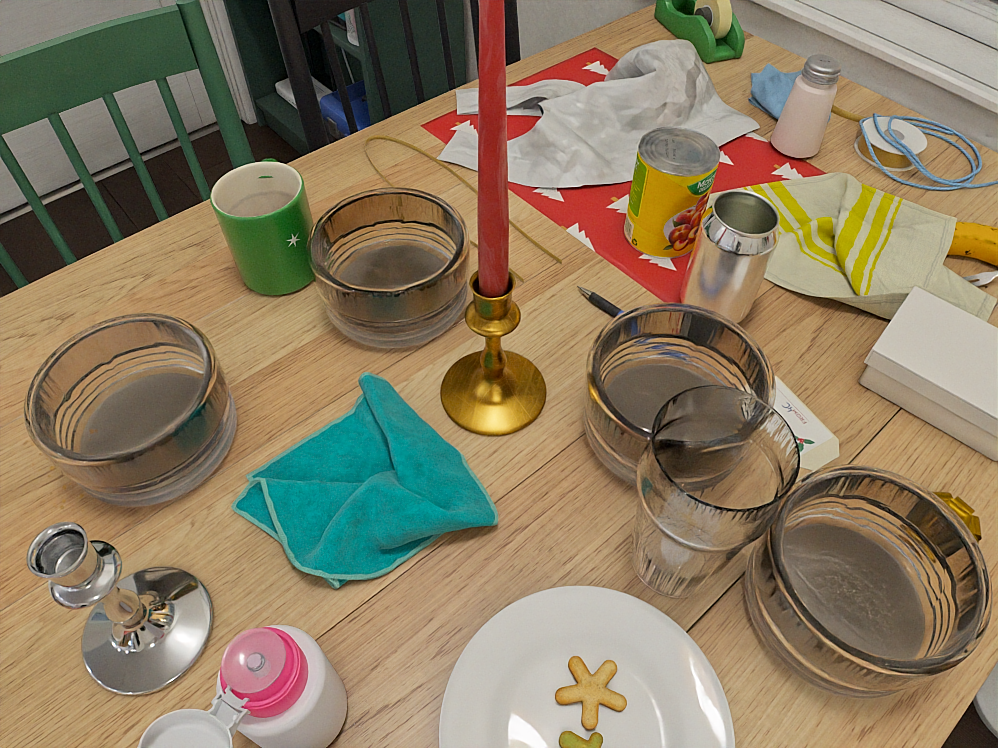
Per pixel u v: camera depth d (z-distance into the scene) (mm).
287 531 505
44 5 1668
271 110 2052
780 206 761
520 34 1452
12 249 1810
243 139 908
